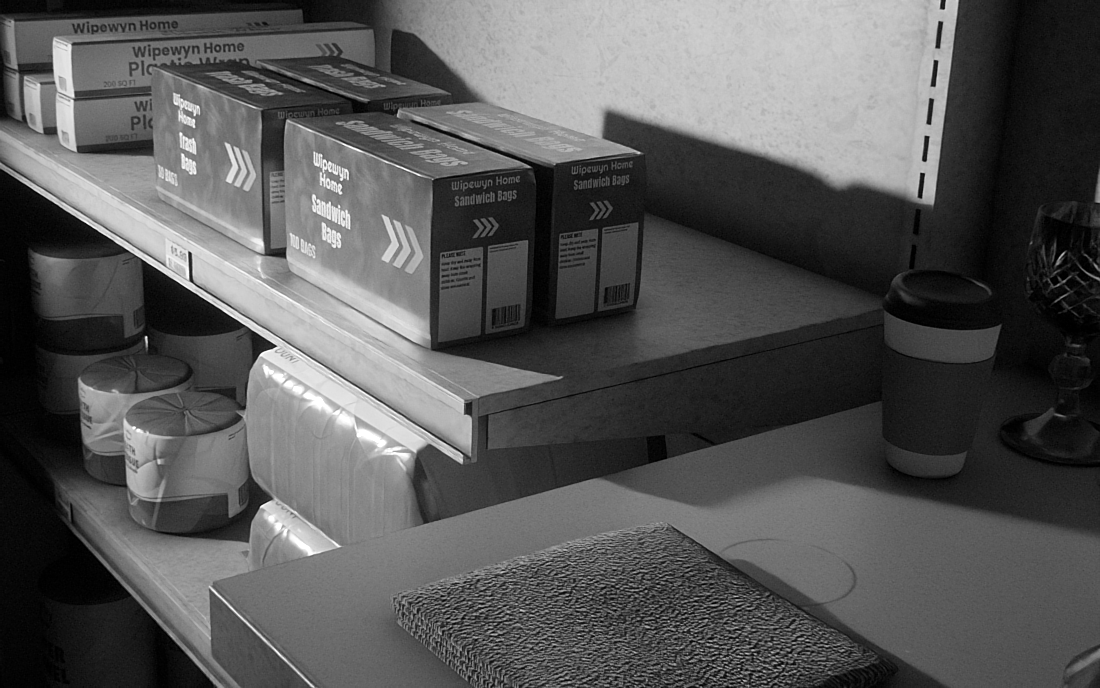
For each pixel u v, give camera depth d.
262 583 0.722
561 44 1.367
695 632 0.672
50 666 1.689
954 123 1.036
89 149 1.410
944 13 1.014
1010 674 0.674
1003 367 1.104
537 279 0.997
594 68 1.334
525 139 1.030
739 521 0.807
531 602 0.684
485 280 0.952
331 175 1.012
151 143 1.443
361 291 1.003
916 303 0.834
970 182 1.064
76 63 1.379
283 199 1.116
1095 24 1.000
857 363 1.070
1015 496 0.853
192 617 1.280
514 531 0.785
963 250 1.081
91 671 1.672
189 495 1.406
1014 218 1.076
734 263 1.158
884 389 0.869
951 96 1.026
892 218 1.089
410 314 0.955
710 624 0.679
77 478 1.525
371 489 1.043
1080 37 1.010
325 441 1.089
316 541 1.156
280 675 0.670
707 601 0.697
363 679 0.648
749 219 1.207
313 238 1.048
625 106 1.309
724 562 0.740
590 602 0.687
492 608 0.678
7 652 1.916
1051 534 0.809
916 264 1.067
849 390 1.073
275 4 1.681
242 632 0.697
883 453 0.902
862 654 0.667
